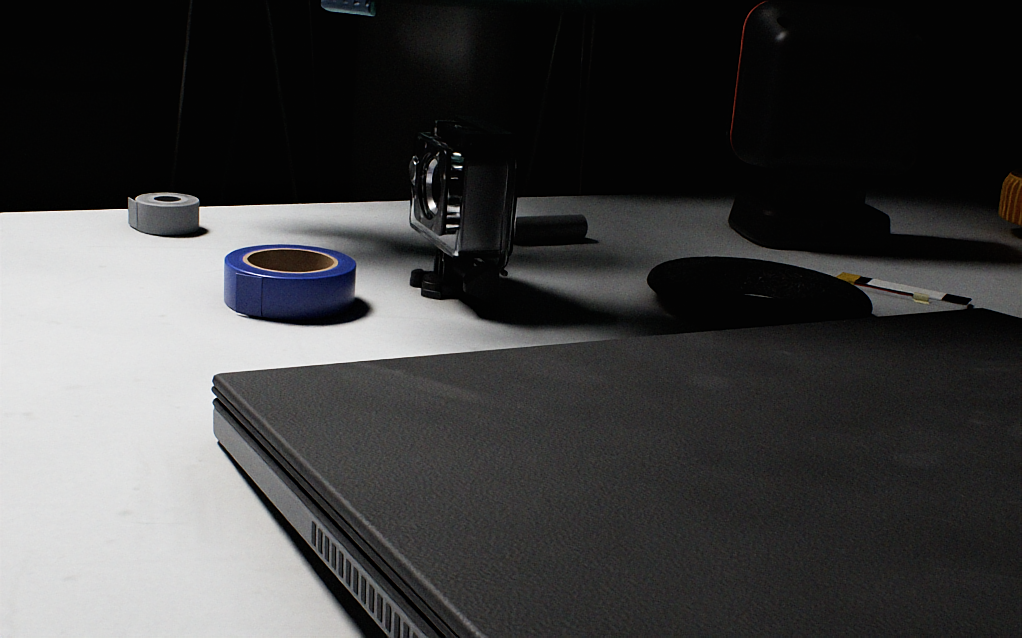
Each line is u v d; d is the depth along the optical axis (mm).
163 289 558
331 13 2644
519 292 602
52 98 2238
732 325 580
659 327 567
